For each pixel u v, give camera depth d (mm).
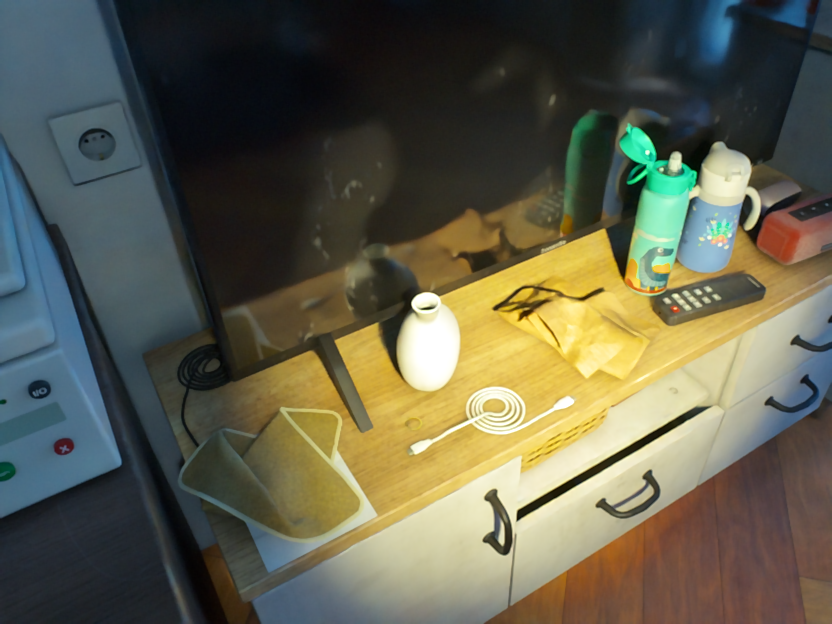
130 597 435
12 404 433
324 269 785
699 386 1105
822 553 1225
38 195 786
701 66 930
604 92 861
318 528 722
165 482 1021
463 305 997
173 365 927
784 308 987
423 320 810
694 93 954
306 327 819
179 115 603
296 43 622
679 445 1070
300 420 841
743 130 1066
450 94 741
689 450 1105
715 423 1099
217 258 703
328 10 620
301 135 676
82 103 756
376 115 708
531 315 919
